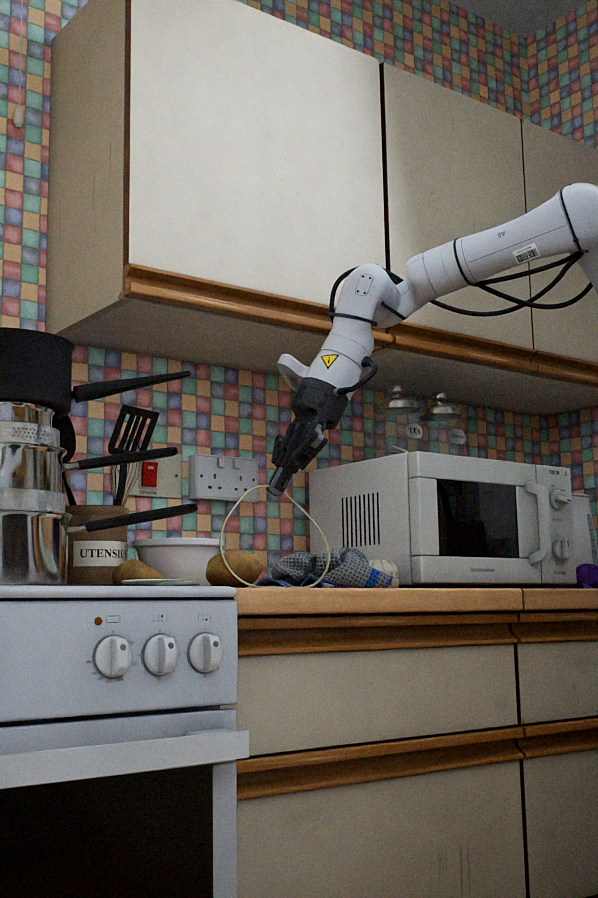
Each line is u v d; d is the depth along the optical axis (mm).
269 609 1347
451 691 1552
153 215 1665
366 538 1985
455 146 2142
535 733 1639
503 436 2579
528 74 2839
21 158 1880
